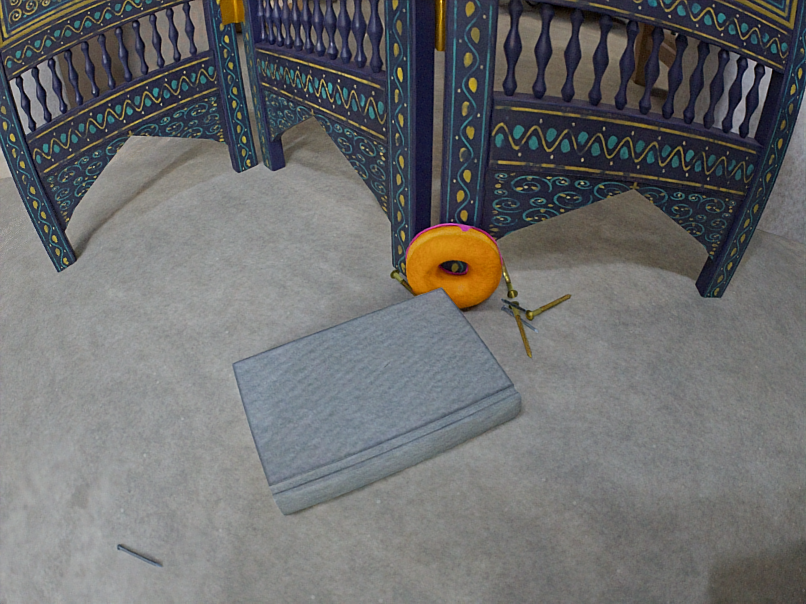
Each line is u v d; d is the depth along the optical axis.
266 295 0.526
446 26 0.318
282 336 0.482
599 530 0.324
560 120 0.370
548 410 0.412
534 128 0.378
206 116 0.636
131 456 0.373
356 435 0.355
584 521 0.332
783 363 0.427
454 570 0.311
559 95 1.016
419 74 0.362
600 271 0.548
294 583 0.302
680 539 0.305
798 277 0.544
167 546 0.314
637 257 0.569
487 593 0.296
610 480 0.356
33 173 0.463
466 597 0.294
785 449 0.345
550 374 0.441
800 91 0.287
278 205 0.660
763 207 0.401
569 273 0.546
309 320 0.498
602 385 0.429
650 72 0.326
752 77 0.459
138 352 0.465
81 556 0.290
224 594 0.290
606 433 0.390
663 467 0.358
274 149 0.708
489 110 0.368
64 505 0.324
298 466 0.335
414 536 0.333
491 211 0.451
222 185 0.713
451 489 0.362
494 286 0.466
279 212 0.646
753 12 0.247
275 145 0.704
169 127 0.601
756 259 0.573
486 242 0.437
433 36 0.345
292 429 0.357
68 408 0.405
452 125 0.380
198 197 0.692
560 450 0.382
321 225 0.620
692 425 0.386
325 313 0.505
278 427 0.357
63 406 0.406
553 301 0.504
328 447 0.347
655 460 0.364
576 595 0.286
